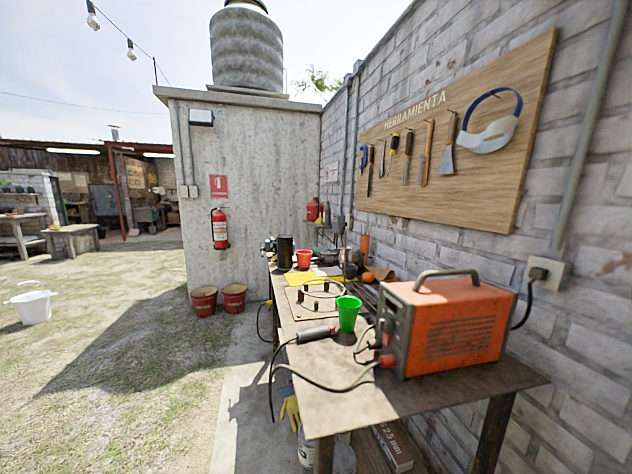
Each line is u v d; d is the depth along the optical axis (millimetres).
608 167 491
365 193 1502
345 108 1747
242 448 1174
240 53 2332
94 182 7861
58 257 4328
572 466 563
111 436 1220
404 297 536
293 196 2567
